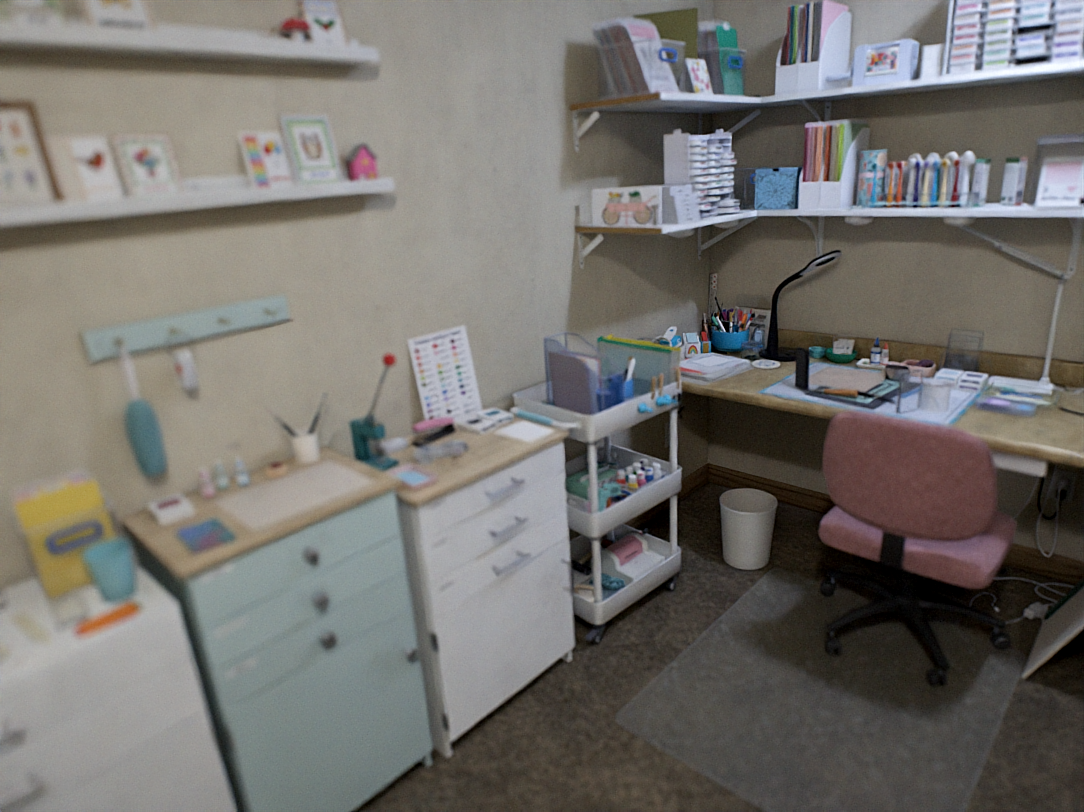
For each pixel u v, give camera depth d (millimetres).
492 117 2070
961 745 1836
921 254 2525
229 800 1429
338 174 1708
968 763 1780
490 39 2013
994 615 2333
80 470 1442
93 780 1223
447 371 2095
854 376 2522
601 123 2426
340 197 1761
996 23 1989
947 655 2166
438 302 2048
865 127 2476
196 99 1476
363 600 1607
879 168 2390
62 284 1361
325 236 1751
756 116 2796
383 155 1828
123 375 1470
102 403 1450
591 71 2343
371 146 1798
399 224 1903
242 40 1439
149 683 1266
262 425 1719
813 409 2300
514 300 2273
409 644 1736
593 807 1735
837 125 2356
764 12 2662
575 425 2087
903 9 2348
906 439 1837
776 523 3016
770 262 2929
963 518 1841
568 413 2117
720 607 2480
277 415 1743
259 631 1426
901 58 2208
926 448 1811
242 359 1652
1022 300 2349
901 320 2636
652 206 2223
